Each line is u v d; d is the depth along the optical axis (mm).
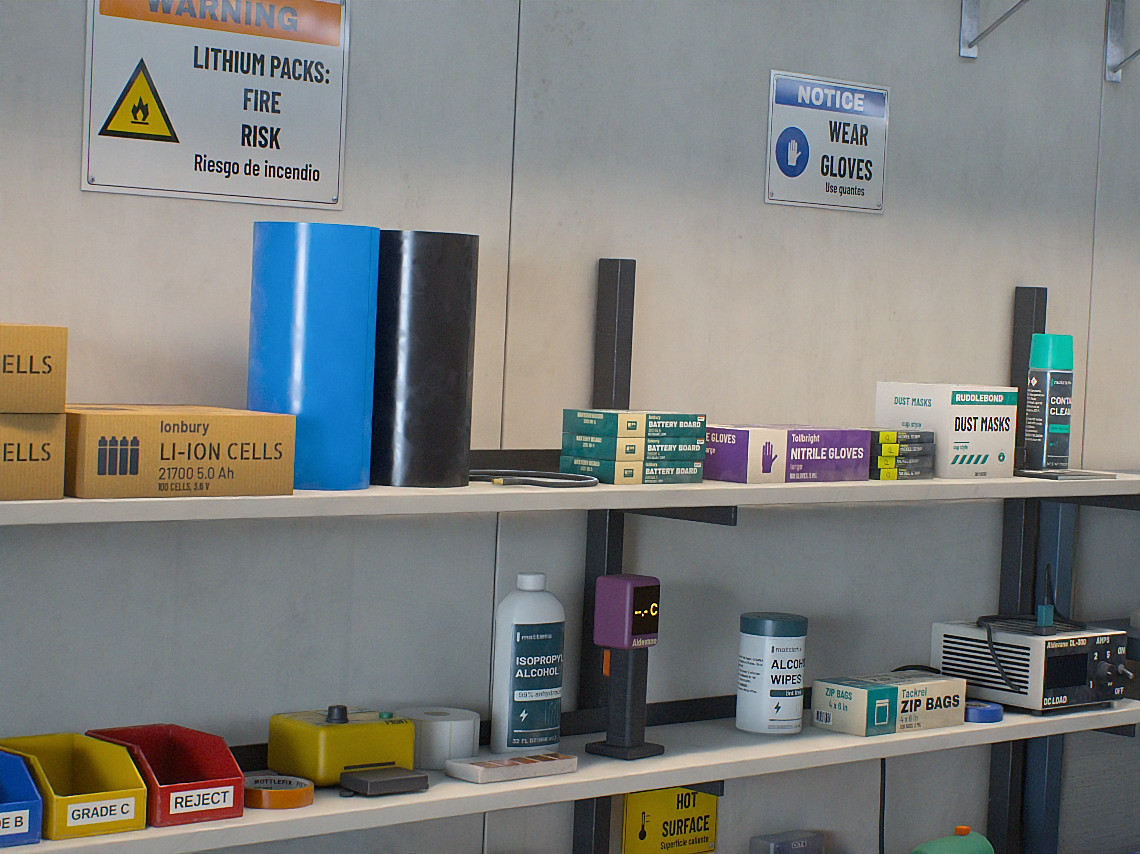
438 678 3053
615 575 3021
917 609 3679
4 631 2636
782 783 3499
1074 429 3918
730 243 3356
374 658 2982
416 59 2967
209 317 2789
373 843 2999
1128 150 3969
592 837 3190
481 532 3085
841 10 3479
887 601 3631
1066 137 3854
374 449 2747
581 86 3152
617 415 2928
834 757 3140
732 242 3359
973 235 3713
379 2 2924
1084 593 3964
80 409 2460
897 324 3606
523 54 3082
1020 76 3766
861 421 3565
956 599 3741
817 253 3478
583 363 3185
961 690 3361
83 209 2669
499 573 3110
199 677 2811
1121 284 3979
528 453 3060
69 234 2659
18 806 2371
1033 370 3650
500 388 3091
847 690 3251
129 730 2608
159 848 2451
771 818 3488
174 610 2782
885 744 3207
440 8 2987
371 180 2933
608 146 3191
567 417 2990
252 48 2802
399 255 2729
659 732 3194
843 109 3492
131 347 2721
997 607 3811
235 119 2792
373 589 2974
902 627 3658
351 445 2650
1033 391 3649
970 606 3765
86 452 2382
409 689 3022
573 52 3139
